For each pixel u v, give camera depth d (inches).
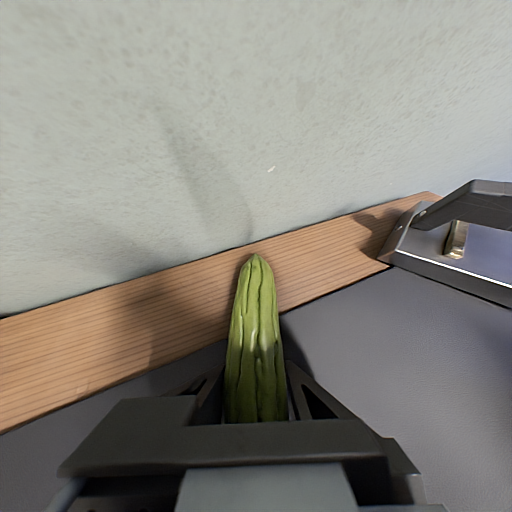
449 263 3.99
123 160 2.49
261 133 2.81
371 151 4.27
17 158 2.06
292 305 4.75
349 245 5.96
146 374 3.90
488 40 2.60
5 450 3.30
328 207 6.83
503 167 9.90
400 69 2.57
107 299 5.53
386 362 3.59
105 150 2.29
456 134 4.83
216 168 3.18
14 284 4.62
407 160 5.32
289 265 5.67
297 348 3.93
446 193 11.37
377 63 2.39
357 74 2.44
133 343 4.52
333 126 3.16
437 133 4.47
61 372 4.24
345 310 4.38
